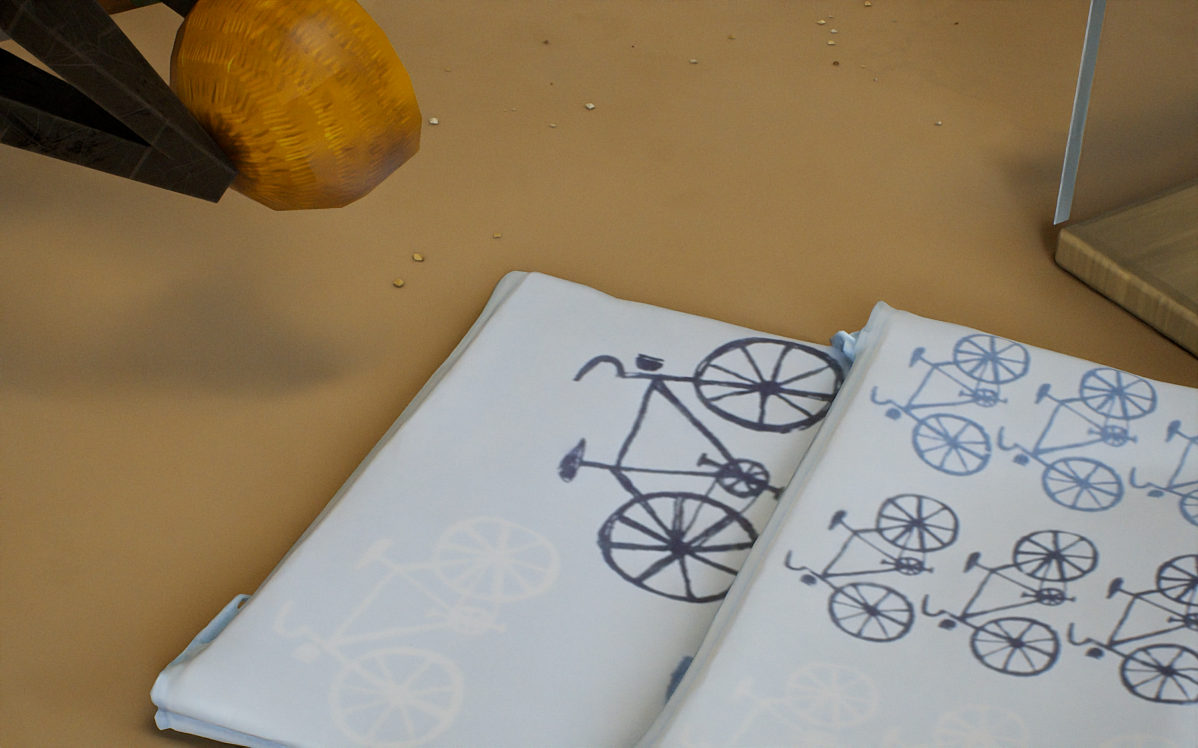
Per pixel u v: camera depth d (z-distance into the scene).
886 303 0.587
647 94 0.710
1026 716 0.474
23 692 0.492
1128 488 0.539
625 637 0.500
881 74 0.726
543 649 0.492
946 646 0.492
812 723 0.470
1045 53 0.741
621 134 0.690
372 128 0.512
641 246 0.641
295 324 0.604
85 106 0.511
